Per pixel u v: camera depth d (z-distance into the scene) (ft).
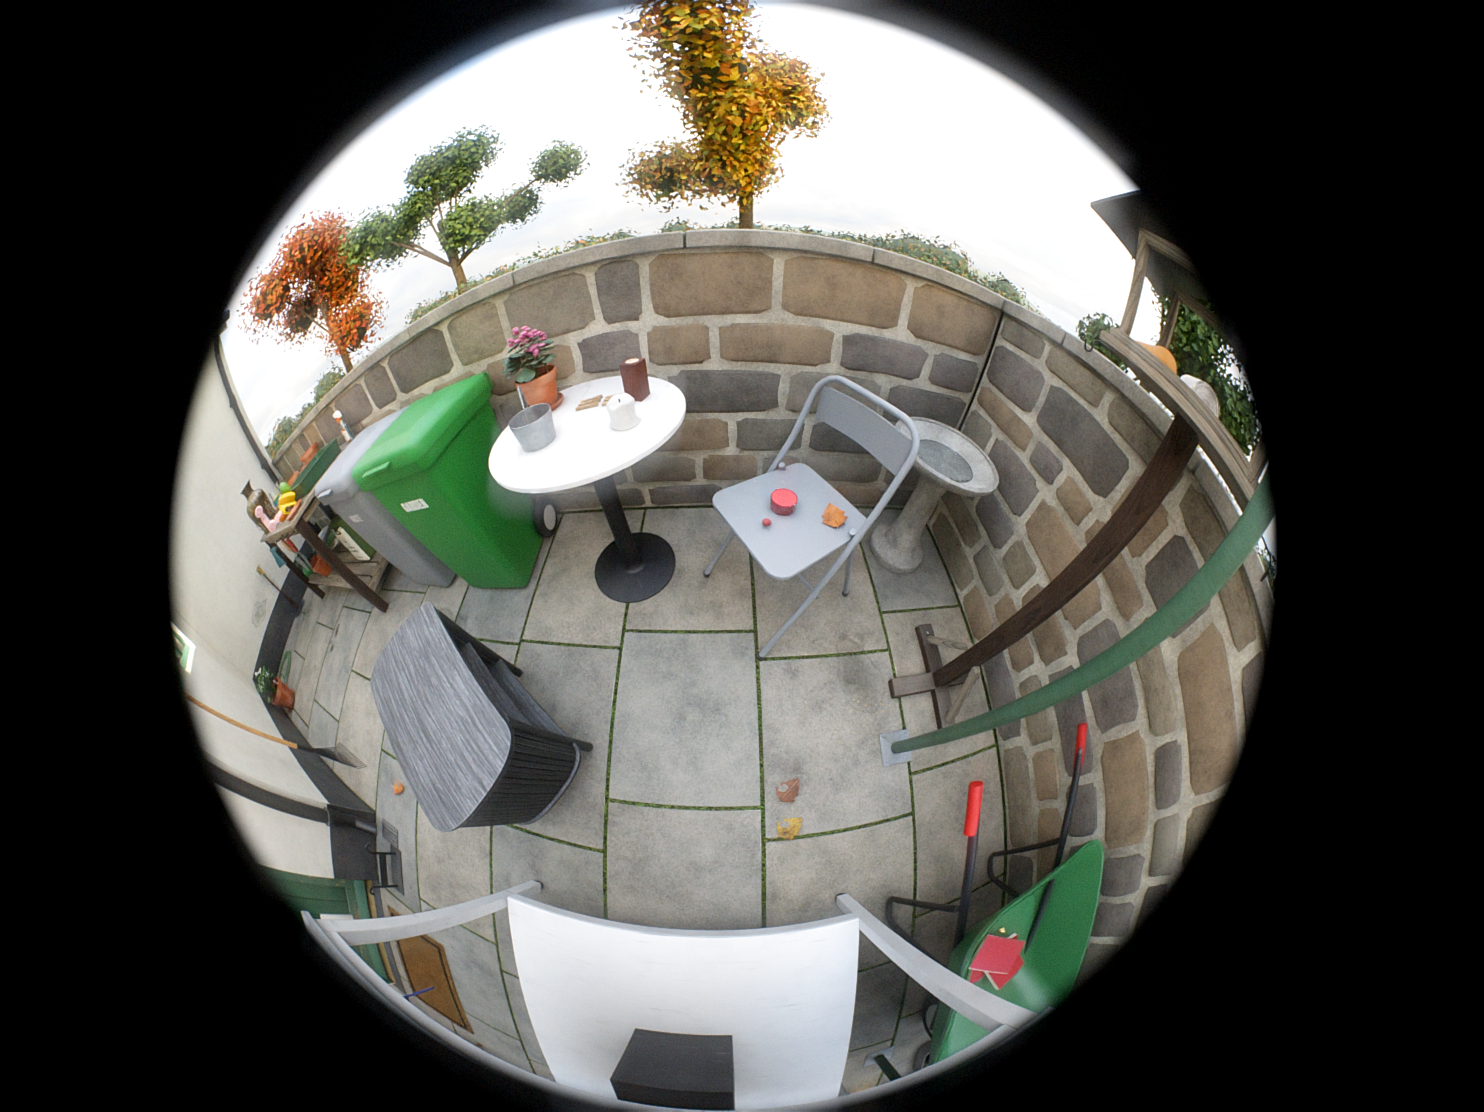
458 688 1.774
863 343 2.990
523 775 1.747
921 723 3.093
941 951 1.107
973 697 3.177
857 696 3.380
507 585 4.162
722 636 3.901
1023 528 2.725
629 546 4.067
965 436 3.304
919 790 2.611
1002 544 3.114
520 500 4.041
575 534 4.935
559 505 5.092
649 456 4.430
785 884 2.145
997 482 2.759
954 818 2.299
